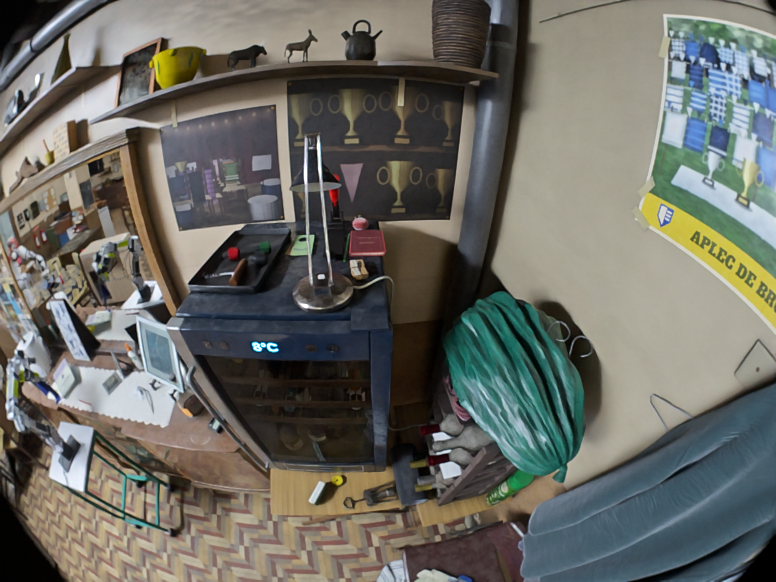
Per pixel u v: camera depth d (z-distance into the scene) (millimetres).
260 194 849
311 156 579
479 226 946
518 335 545
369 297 562
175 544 734
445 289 1238
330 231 793
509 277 996
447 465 710
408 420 1184
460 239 1020
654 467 256
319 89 711
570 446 394
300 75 664
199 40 505
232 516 1077
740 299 217
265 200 864
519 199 889
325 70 615
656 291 414
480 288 1234
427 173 936
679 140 303
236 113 684
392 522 1234
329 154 833
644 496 248
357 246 721
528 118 763
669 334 376
